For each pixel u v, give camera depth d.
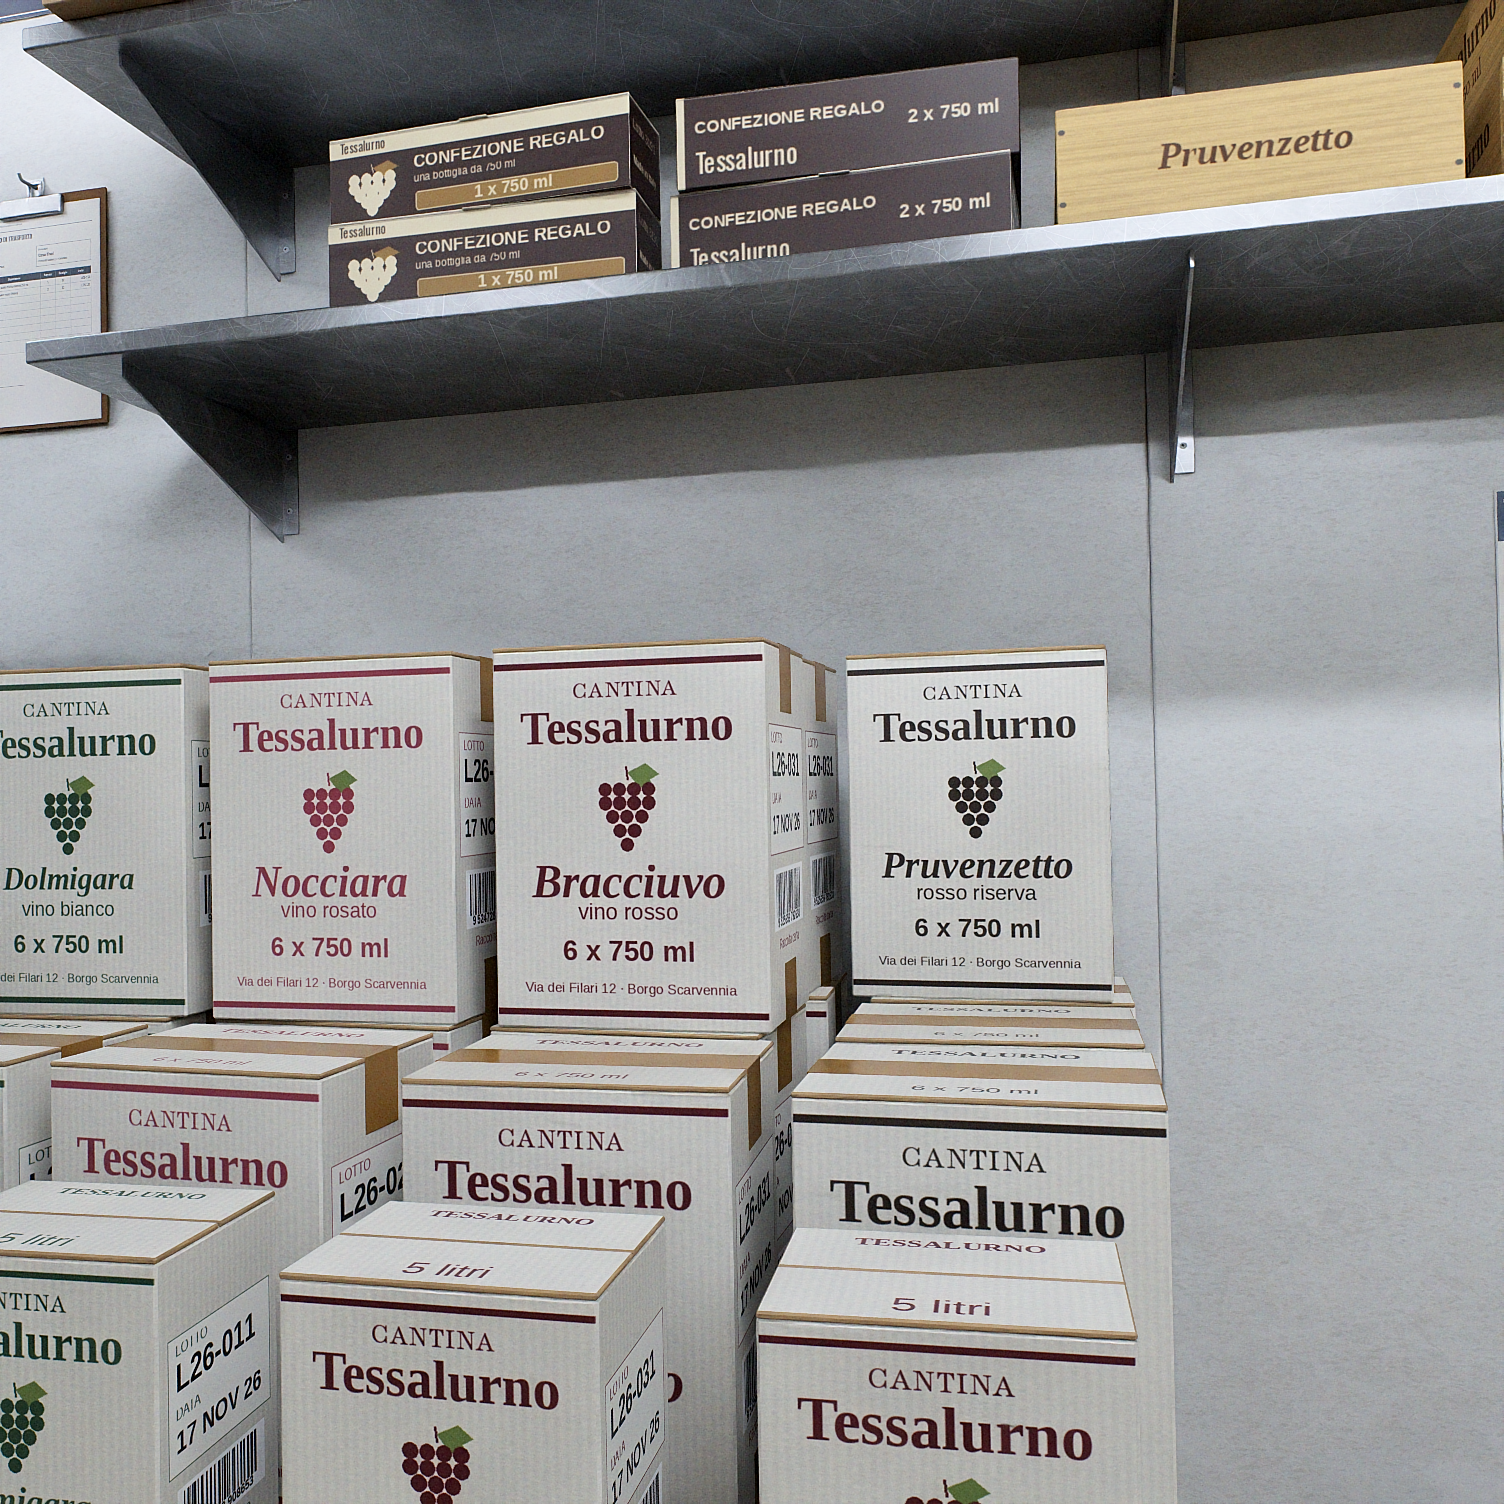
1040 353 1.482
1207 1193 1.468
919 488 1.551
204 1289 0.871
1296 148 1.165
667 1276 0.929
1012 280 1.262
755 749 1.118
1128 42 1.482
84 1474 0.830
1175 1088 1.477
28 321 1.831
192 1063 1.038
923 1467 0.705
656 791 1.138
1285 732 1.454
